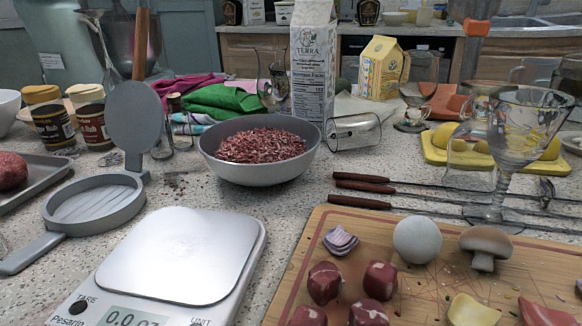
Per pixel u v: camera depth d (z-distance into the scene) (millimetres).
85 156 662
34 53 2568
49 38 771
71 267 410
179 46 2345
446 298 331
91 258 423
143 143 545
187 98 733
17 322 349
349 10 2125
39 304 366
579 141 635
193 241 409
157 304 338
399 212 483
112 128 562
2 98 785
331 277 329
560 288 340
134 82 538
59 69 807
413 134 705
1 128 730
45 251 429
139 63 537
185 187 556
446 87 888
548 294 334
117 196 530
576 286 342
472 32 668
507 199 503
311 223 436
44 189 563
